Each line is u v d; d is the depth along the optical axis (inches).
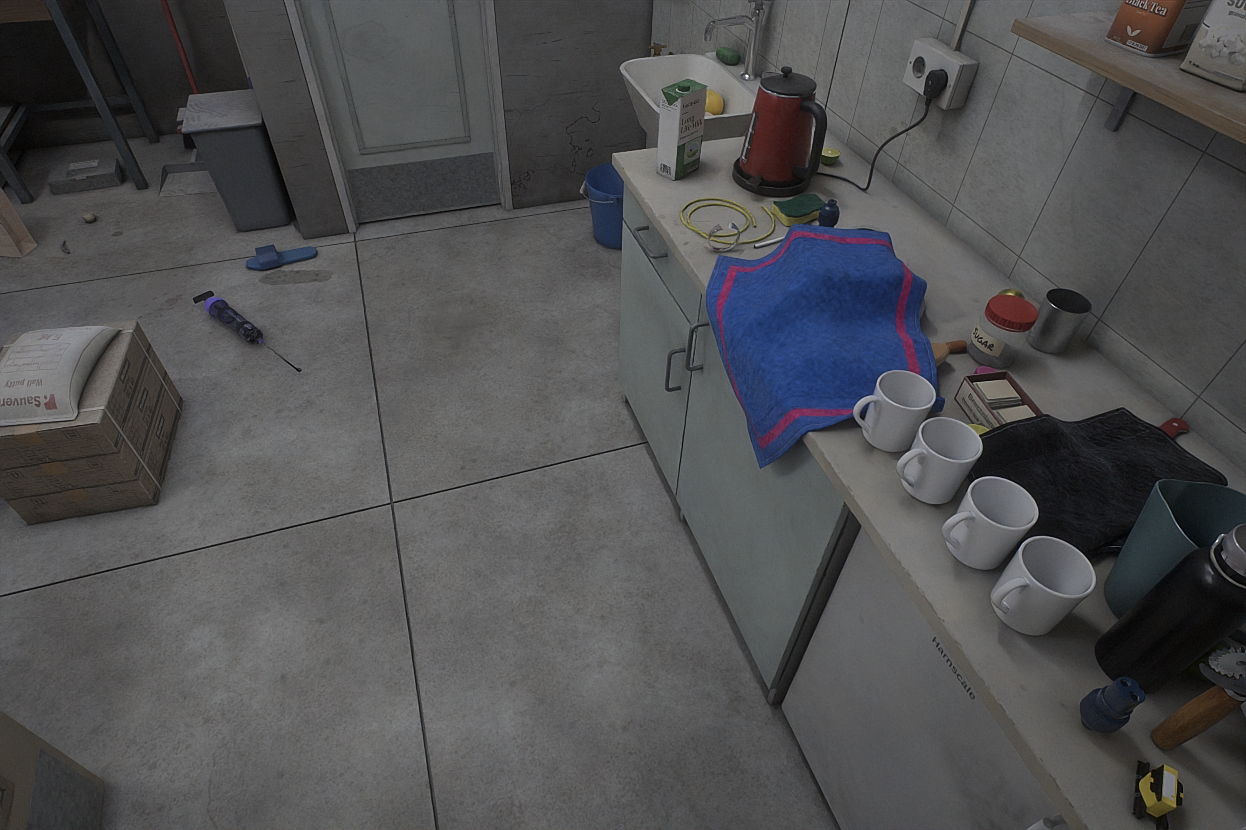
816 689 54.74
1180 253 42.30
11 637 67.14
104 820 56.67
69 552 73.79
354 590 71.62
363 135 110.23
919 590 35.47
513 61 107.81
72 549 74.06
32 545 74.26
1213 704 27.38
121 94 134.24
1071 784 29.17
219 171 109.19
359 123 108.85
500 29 104.17
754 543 57.80
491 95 111.27
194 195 125.08
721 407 58.34
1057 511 37.95
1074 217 48.41
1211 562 27.44
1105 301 47.55
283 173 107.98
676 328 64.61
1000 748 35.46
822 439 42.39
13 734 48.84
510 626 69.35
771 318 48.20
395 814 57.55
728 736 62.60
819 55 71.52
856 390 44.92
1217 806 28.74
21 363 70.64
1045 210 50.46
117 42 128.69
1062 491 38.84
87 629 67.91
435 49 105.28
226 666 65.76
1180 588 28.22
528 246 116.65
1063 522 37.45
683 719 63.53
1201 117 32.82
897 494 39.60
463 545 75.73
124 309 102.17
